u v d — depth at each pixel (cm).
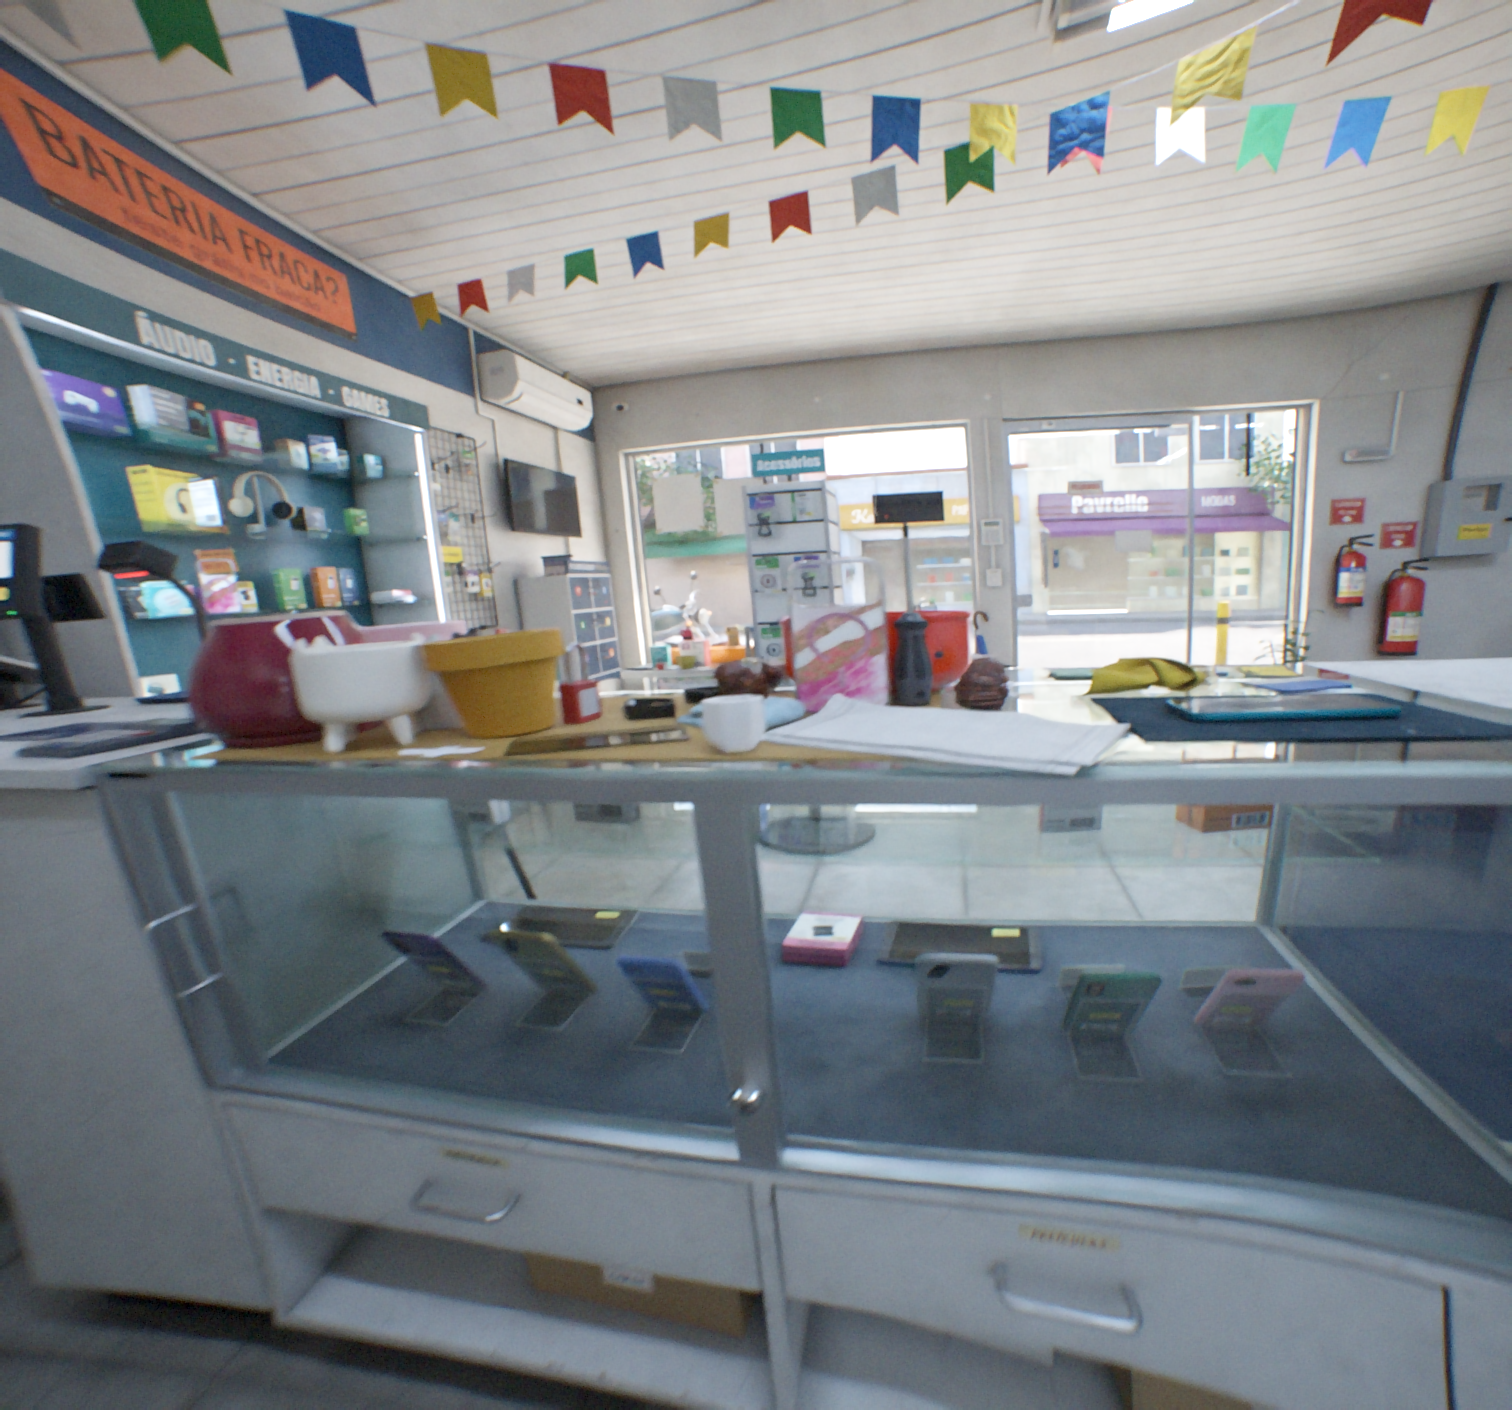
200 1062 72.2
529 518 357.7
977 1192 55.8
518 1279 82.9
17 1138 82.6
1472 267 313.2
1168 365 370.2
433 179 204.8
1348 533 373.6
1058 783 45.7
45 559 143.5
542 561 368.0
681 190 217.5
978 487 409.5
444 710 71.0
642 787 51.7
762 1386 70.6
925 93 181.2
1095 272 291.1
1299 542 387.4
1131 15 159.4
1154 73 182.4
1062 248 268.3
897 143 166.1
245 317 208.0
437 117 181.1
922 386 400.0
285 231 222.2
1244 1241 51.8
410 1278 83.8
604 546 462.1
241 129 185.2
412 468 245.1
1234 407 373.5
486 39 160.2
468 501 322.3
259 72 169.2
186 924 72.6
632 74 170.0
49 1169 83.0
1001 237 258.0
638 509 479.3
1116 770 46.6
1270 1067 68.1
